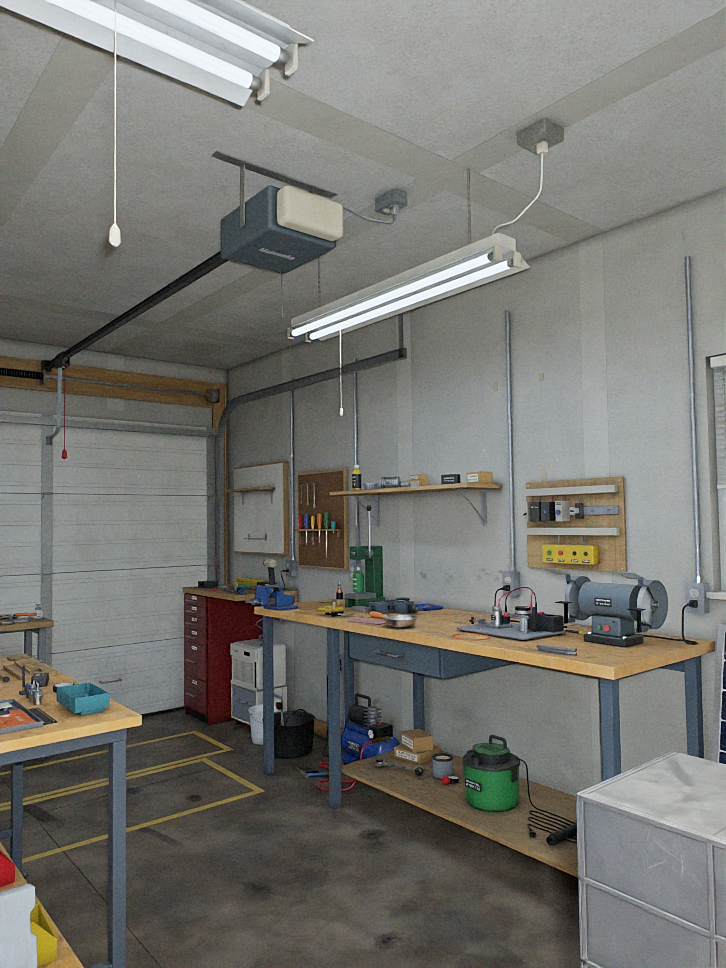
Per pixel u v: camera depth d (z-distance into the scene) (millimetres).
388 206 2633
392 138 2251
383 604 3461
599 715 2999
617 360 2963
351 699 4223
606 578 2985
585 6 1683
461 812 2884
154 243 3072
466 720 3586
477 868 2780
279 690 4697
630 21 1736
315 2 1658
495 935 2331
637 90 2015
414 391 3930
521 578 3332
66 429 4765
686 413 2730
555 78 1957
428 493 3829
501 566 3427
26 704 2062
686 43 1818
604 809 528
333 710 3385
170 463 5229
